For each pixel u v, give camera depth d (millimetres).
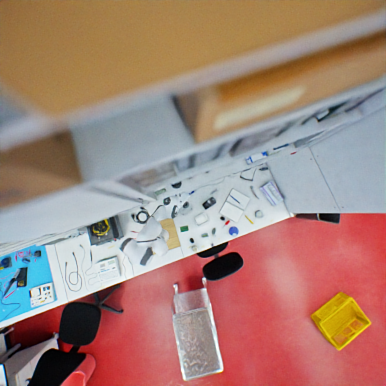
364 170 922
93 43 118
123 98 174
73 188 416
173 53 147
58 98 148
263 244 2571
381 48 310
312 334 2396
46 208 504
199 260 2526
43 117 161
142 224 1715
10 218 477
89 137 436
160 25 122
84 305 1899
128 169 425
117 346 2347
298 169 1397
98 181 425
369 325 2422
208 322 1706
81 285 1620
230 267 1569
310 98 417
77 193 473
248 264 2526
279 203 1762
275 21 153
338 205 1153
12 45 103
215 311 2426
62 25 103
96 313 1887
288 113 452
